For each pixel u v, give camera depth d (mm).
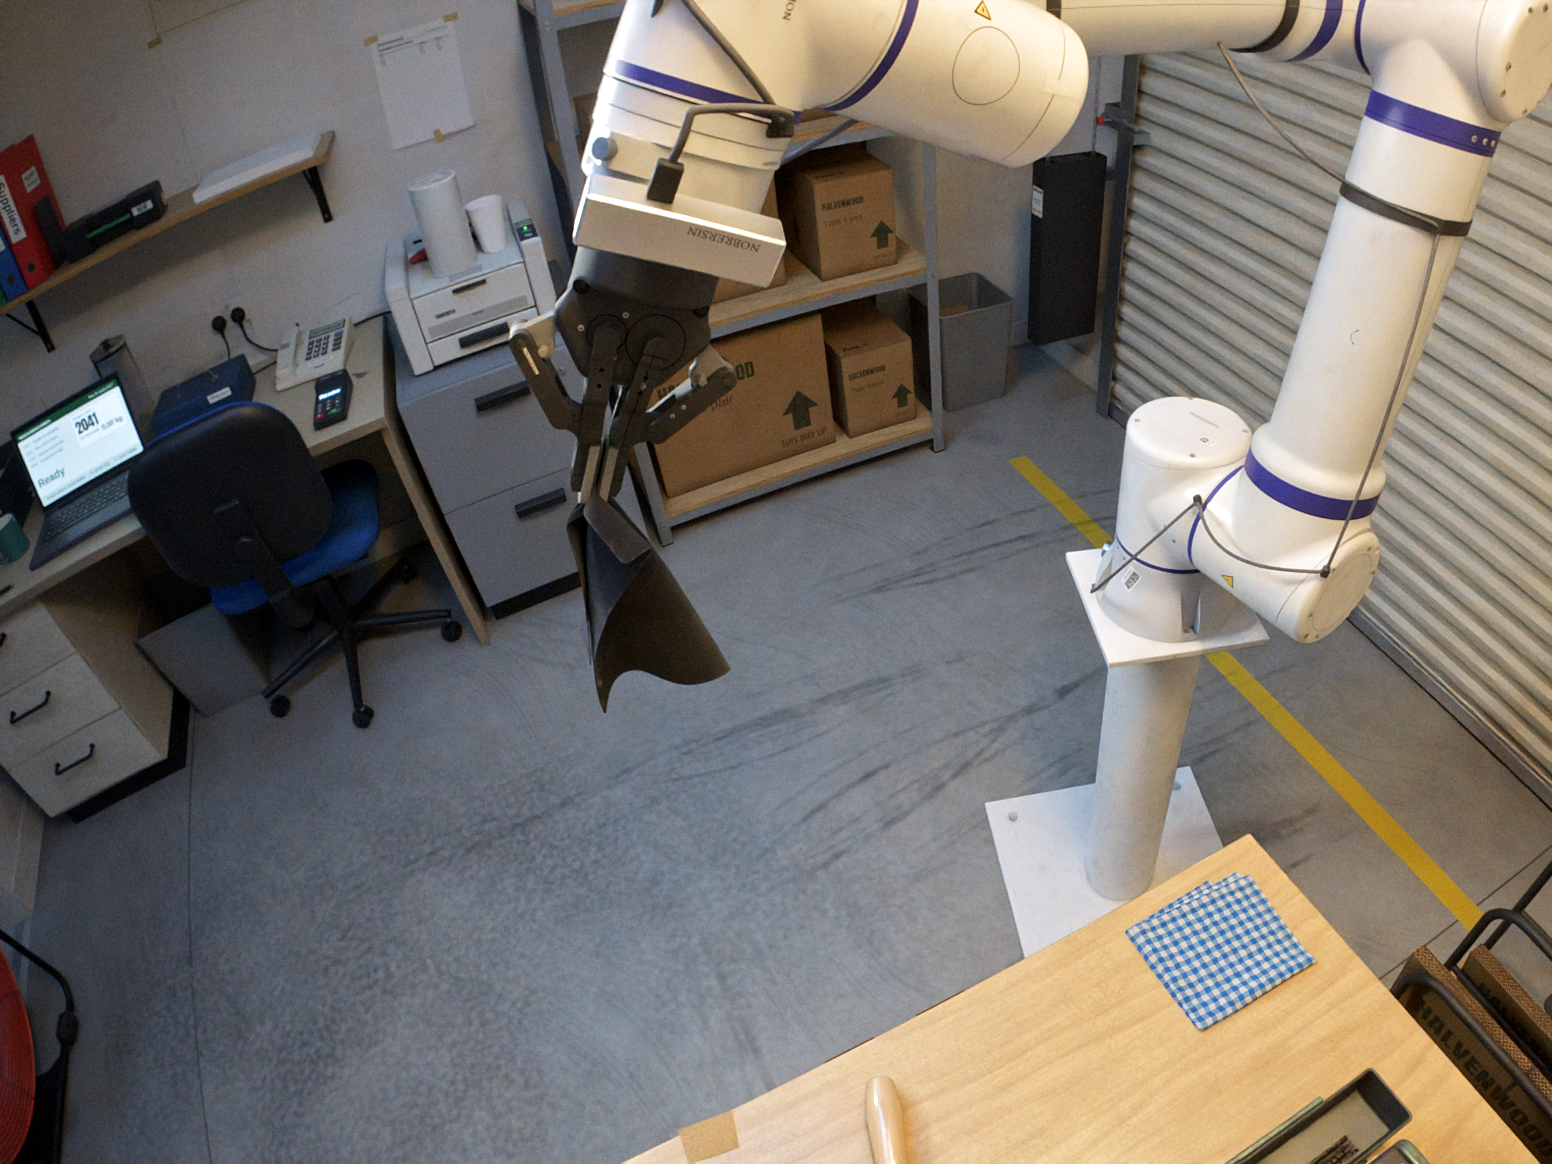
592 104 1773
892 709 2206
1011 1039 801
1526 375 1733
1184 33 664
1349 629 2483
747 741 2115
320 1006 1573
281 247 1741
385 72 1631
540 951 1727
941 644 2352
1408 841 2049
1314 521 1018
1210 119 2138
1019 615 2436
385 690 2132
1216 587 1279
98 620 1618
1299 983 852
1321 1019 829
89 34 1072
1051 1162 732
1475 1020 1240
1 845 1497
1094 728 2207
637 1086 1574
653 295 412
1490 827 2086
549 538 2198
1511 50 660
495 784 1978
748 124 374
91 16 1048
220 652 1935
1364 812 2095
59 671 1473
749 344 2352
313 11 1419
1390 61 737
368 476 1993
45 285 1197
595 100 1798
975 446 2924
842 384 2610
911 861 1943
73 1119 1268
